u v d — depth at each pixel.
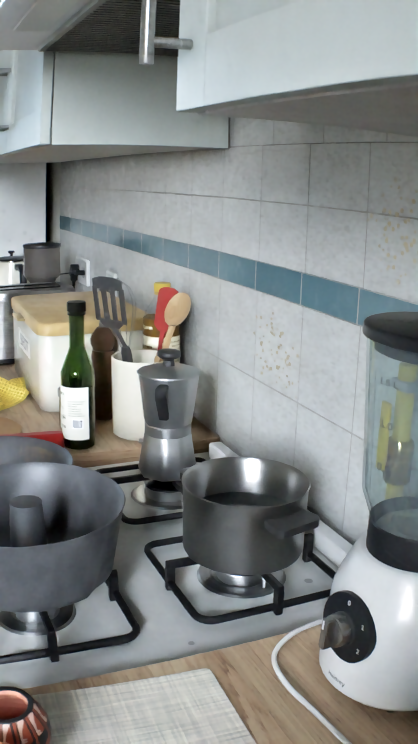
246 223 1.246
